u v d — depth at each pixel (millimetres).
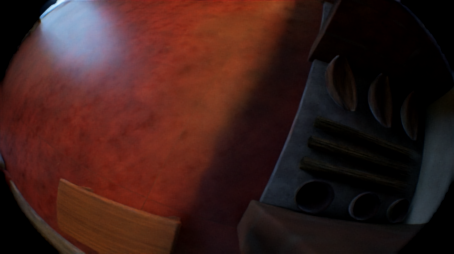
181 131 587
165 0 865
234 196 520
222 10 805
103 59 700
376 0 272
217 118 602
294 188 494
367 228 283
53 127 590
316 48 594
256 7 820
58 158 547
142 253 341
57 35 829
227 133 585
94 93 639
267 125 594
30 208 426
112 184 525
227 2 838
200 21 771
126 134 583
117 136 580
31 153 547
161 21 780
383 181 450
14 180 483
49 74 692
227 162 555
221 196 520
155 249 348
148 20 789
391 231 227
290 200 482
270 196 487
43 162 537
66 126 592
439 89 423
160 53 699
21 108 627
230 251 457
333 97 535
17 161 526
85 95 637
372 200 445
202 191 525
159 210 502
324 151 510
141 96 631
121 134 583
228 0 847
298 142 540
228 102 621
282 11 812
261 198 496
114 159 554
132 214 380
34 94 653
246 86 642
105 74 670
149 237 360
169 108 614
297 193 436
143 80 654
